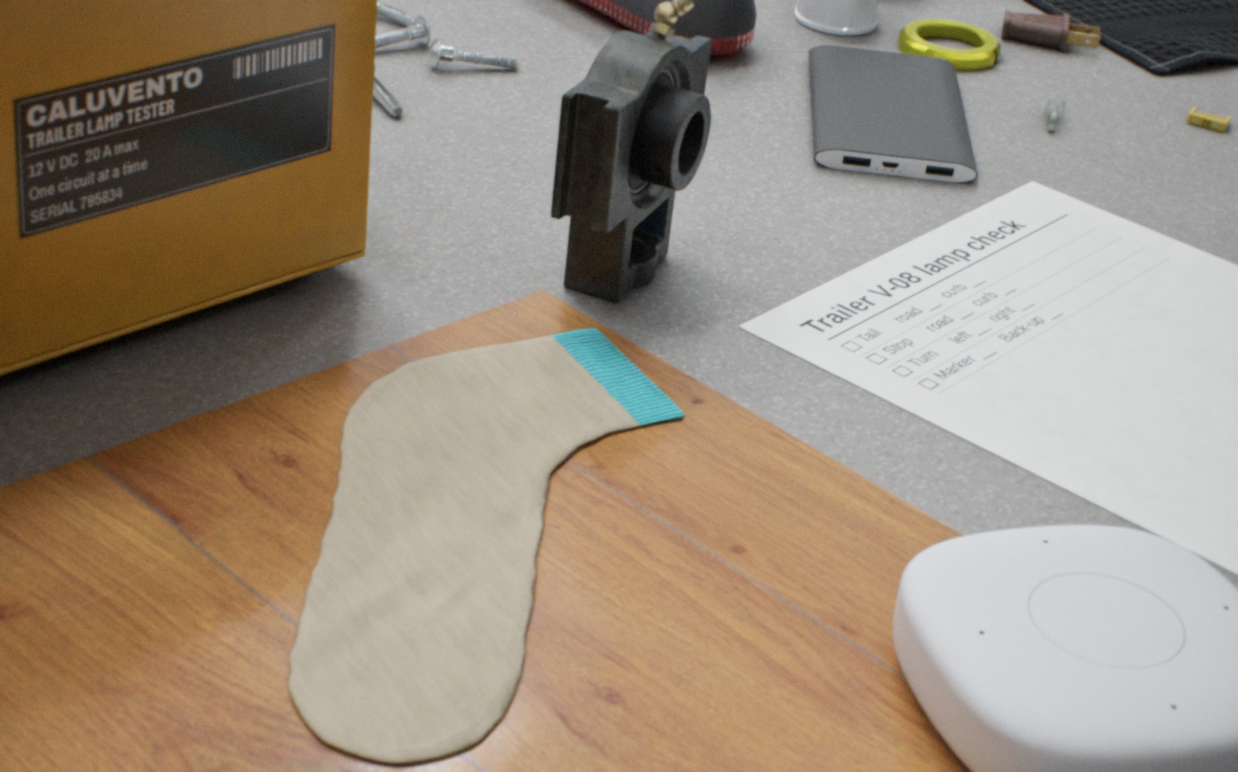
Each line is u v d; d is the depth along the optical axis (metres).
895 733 0.624
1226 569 0.718
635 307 0.836
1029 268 0.899
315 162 0.791
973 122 1.031
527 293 0.837
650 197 0.841
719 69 1.057
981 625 0.620
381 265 0.844
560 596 0.666
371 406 0.747
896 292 0.867
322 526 0.685
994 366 0.822
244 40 0.743
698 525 0.707
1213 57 1.122
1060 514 0.737
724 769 0.603
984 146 1.007
